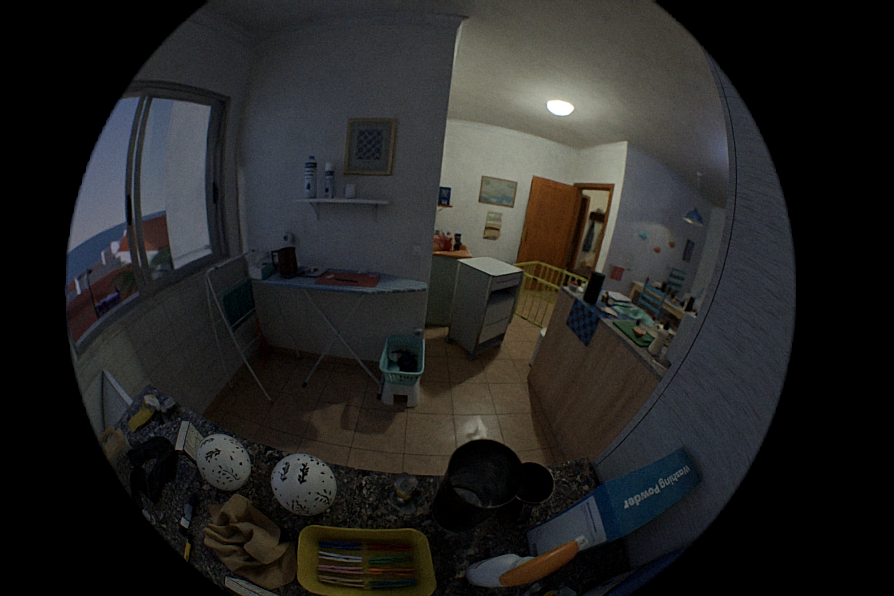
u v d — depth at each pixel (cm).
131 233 46.9
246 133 107.9
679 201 224.2
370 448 118.1
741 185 9.5
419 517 28.9
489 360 210.3
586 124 199.5
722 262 16.2
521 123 262.9
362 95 106.0
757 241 8.4
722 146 66.0
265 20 51.8
